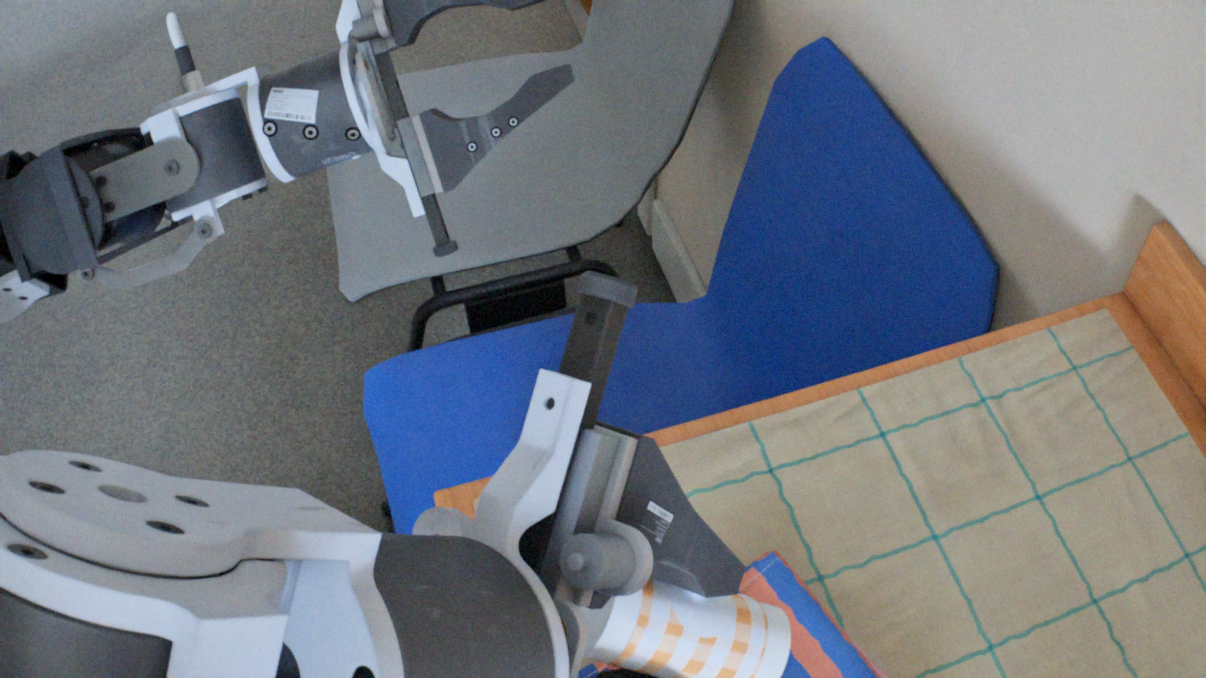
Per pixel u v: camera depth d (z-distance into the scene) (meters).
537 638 0.203
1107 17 0.565
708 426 0.556
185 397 1.688
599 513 0.235
